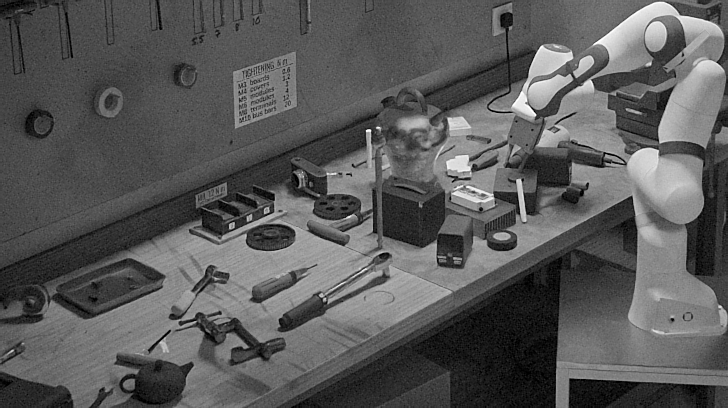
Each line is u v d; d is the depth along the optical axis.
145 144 3.878
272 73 4.140
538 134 4.122
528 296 5.040
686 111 3.642
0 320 3.569
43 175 3.676
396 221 3.890
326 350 3.424
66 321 3.560
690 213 3.620
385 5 4.402
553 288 5.226
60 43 3.637
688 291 3.757
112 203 3.867
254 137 4.139
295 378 3.327
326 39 4.261
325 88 4.295
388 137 4.039
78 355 3.422
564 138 4.339
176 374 3.240
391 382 4.127
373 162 4.340
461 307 3.768
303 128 4.294
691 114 3.639
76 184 3.750
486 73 4.768
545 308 4.967
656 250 3.727
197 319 3.526
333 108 4.333
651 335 3.758
